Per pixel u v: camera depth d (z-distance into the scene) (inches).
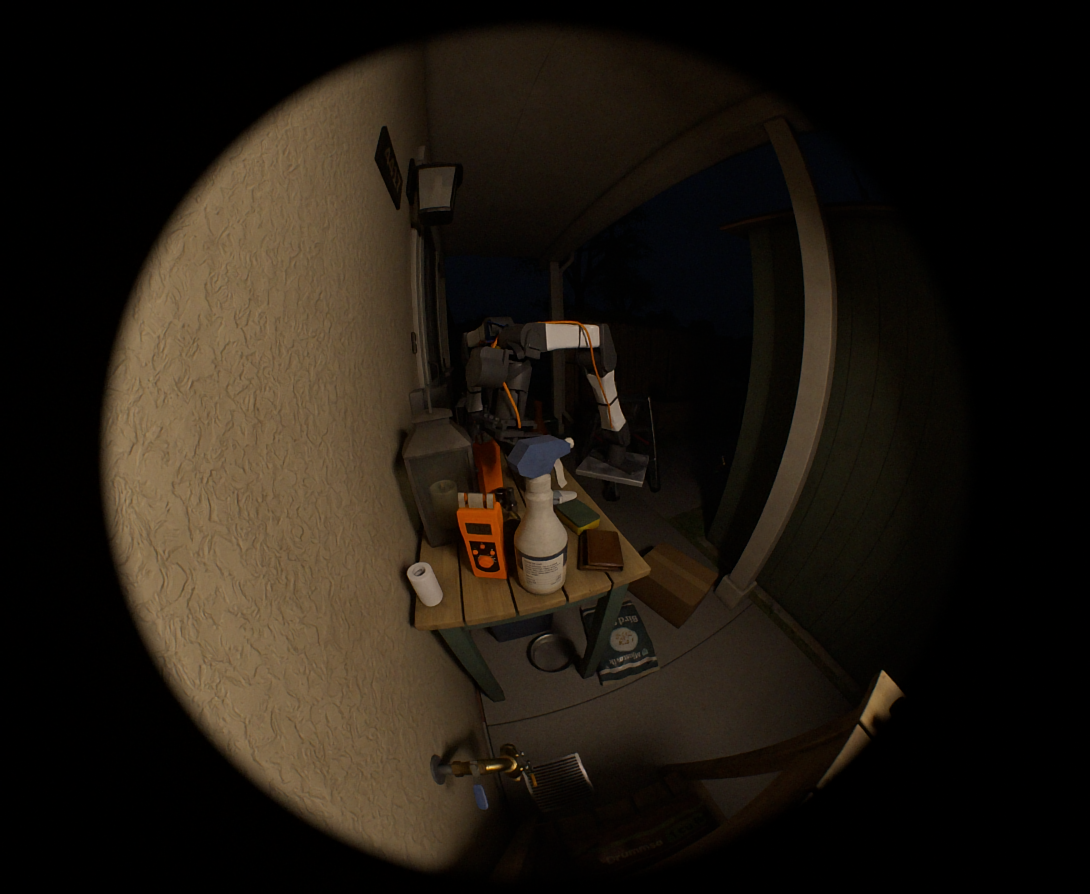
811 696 12.28
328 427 9.88
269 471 5.42
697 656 29.05
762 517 31.11
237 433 3.99
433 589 14.45
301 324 7.03
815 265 13.88
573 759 16.98
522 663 32.43
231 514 3.43
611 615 20.81
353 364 12.95
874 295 9.77
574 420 140.96
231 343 3.35
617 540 19.69
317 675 4.33
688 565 40.41
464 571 17.98
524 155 31.89
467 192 45.74
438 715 11.65
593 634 23.56
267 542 4.69
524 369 17.48
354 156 5.72
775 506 28.65
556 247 87.07
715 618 35.00
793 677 17.55
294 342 6.74
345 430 11.75
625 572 17.35
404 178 16.52
